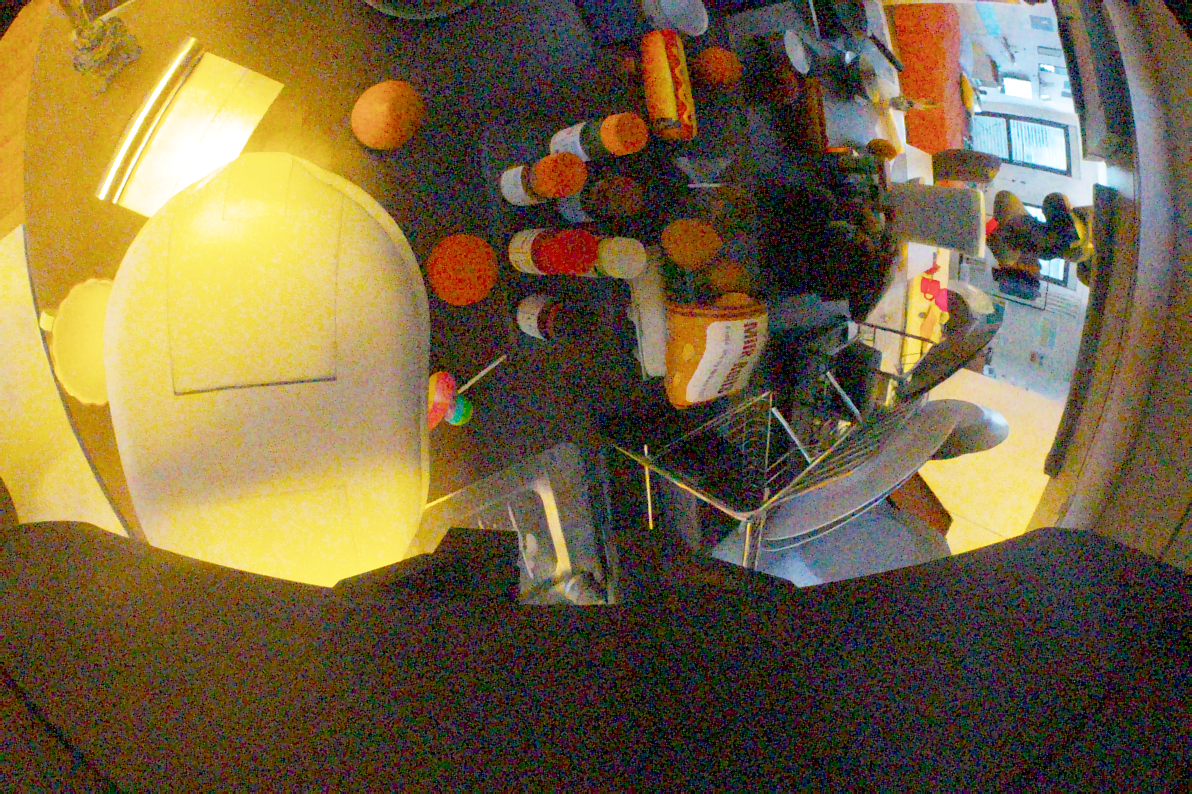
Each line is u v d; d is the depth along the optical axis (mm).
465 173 363
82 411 199
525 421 494
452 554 75
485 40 315
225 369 95
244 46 190
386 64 276
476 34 307
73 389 157
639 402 588
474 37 307
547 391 499
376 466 133
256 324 98
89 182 145
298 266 100
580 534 601
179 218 74
